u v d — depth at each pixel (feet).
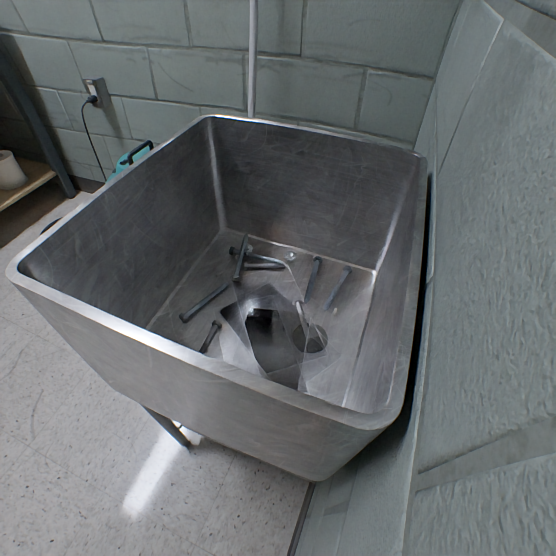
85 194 5.830
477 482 0.393
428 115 2.491
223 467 2.860
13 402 3.170
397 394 0.751
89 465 2.806
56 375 3.401
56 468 2.774
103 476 2.750
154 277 1.885
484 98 0.907
